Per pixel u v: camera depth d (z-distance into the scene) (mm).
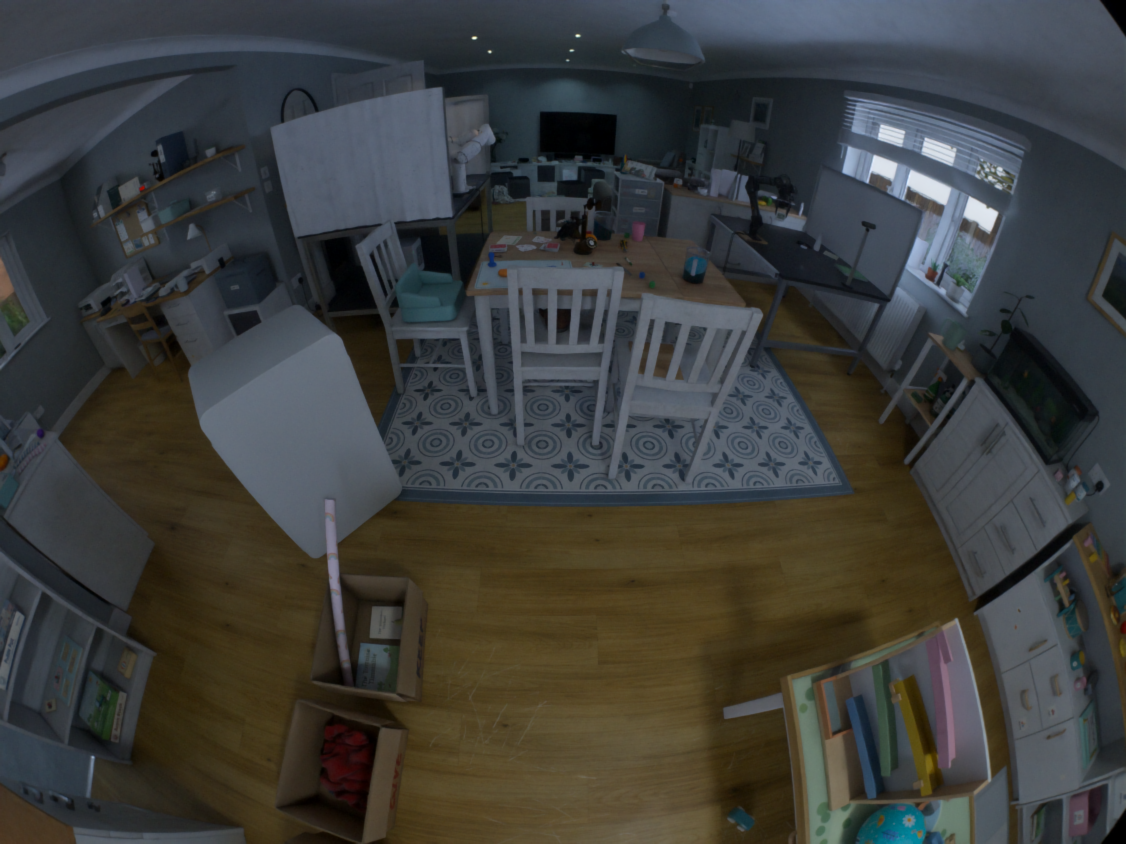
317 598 1326
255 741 864
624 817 797
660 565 1466
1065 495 611
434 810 808
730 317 1120
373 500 1566
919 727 366
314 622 1252
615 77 5240
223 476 1735
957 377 1569
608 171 6258
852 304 2512
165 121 1427
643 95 5452
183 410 2130
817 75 2193
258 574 1366
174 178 1676
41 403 1665
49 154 806
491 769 929
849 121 2060
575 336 1499
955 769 232
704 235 3160
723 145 4099
